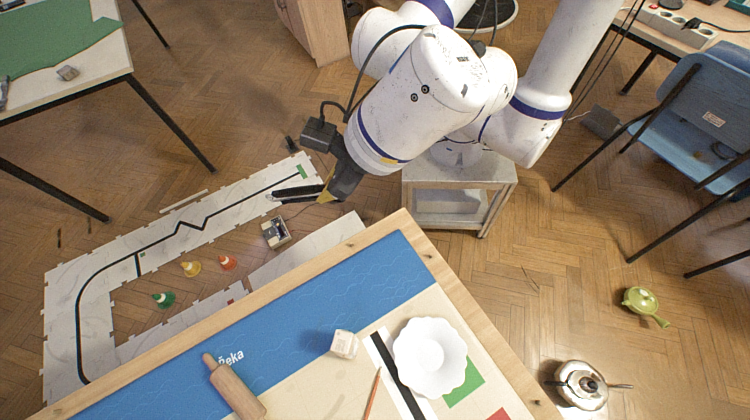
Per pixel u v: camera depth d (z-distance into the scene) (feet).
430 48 0.895
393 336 2.163
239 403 1.902
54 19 4.653
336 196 1.491
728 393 3.616
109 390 2.123
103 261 5.115
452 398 1.949
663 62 6.639
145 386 2.110
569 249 4.653
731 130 2.842
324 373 2.075
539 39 7.374
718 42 3.275
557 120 2.572
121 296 4.790
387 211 5.228
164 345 2.251
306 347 2.167
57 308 4.749
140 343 4.388
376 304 2.285
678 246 4.556
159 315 4.591
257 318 2.291
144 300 4.729
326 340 2.181
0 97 3.738
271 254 4.973
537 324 4.150
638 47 6.956
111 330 4.513
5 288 5.007
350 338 1.870
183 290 4.766
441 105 0.951
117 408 2.054
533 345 4.024
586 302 4.248
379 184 5.529
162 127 6.739
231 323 2.297
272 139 6.305
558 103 2.433
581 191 5.153
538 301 4.301
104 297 4.786
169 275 4.914
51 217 5.686
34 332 4.597
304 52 7.807
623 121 5.870
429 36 0.932
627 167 5.331
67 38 4.328
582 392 3.383
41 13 4.789
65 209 5.759
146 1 9.909
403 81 0.976
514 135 2.711
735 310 4.062
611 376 3.786
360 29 1.467
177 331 4.436
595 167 5.379
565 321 4.144
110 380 2.155
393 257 2.461
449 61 0.912
